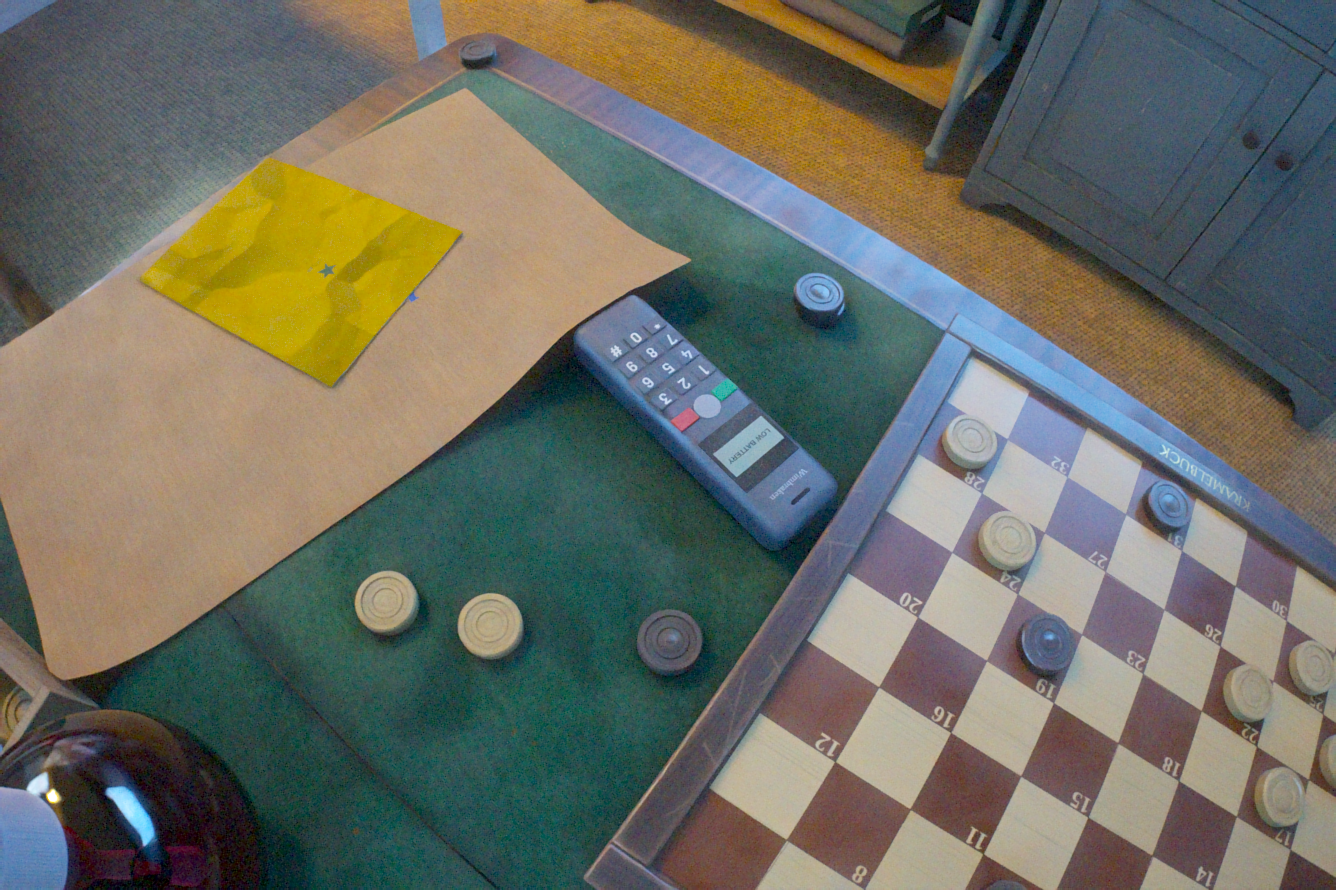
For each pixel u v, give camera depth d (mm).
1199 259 1277
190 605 332
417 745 311
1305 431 1318
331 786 298
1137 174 1262
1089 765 309
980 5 1270
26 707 279
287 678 321
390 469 379
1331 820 289
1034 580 357
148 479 365
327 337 418
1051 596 353
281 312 426
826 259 475
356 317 427
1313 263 1116
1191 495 388
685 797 294
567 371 419
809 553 356
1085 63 1193
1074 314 1429
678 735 322
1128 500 384
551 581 356
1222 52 1013
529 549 364
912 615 346
